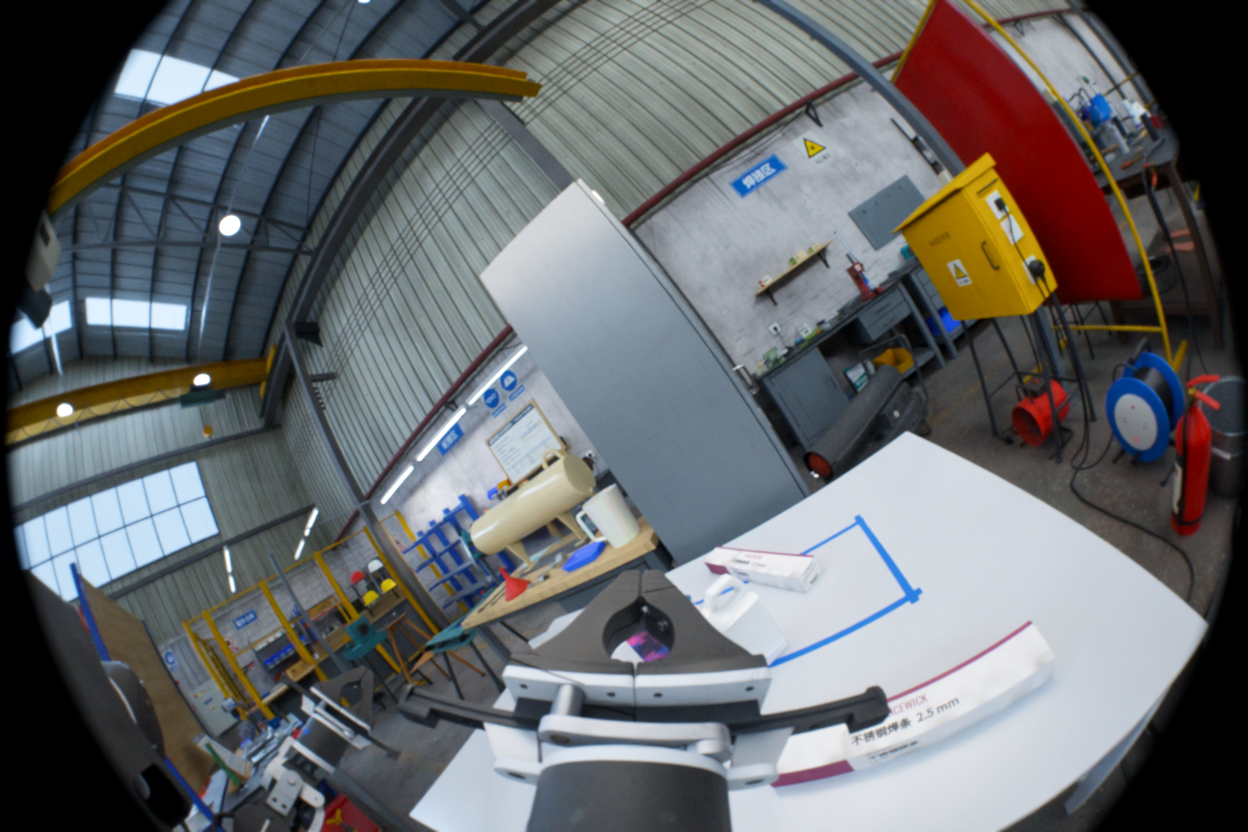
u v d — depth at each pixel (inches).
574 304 37.66
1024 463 34.47
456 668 118.64
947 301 44.84
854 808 5.98
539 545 171.16
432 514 192.06
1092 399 25.56
